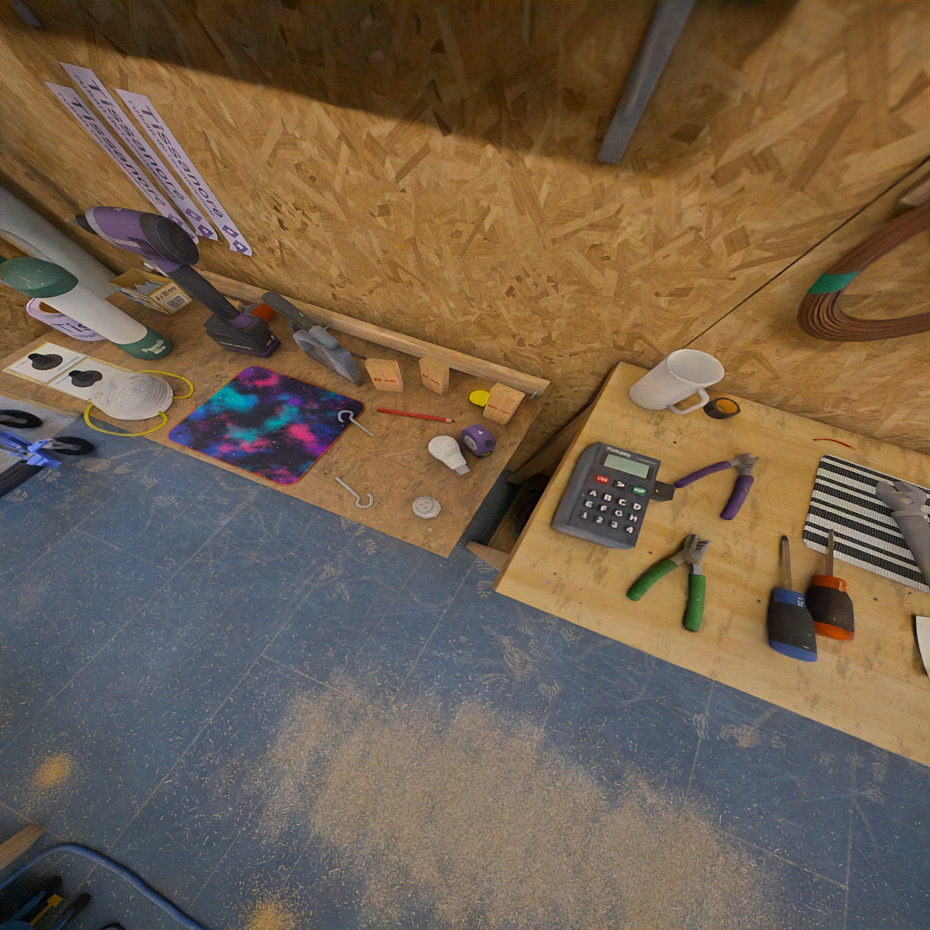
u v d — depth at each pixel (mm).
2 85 400
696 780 908
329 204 388
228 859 803
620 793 889
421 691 967
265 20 248
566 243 327
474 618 1056
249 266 580
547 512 352
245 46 269
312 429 500
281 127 322
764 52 181
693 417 415
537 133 252
